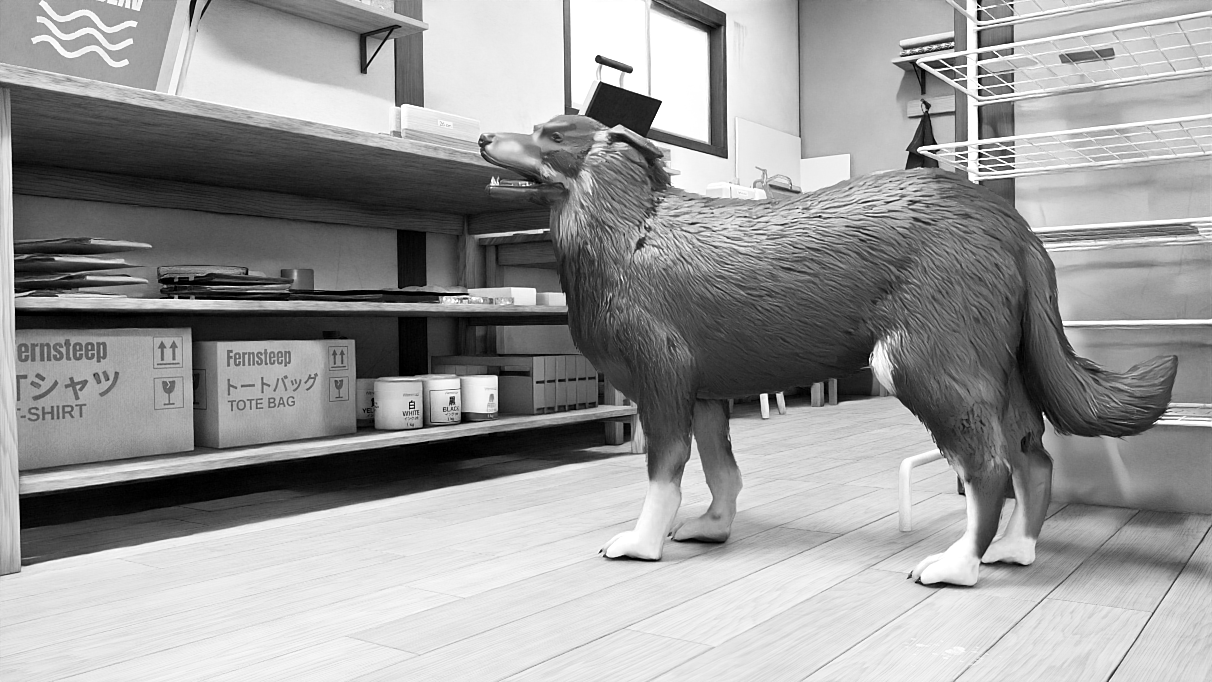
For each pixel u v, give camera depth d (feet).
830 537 6.002
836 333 5.038
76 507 7.346
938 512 6.762
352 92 10.373
